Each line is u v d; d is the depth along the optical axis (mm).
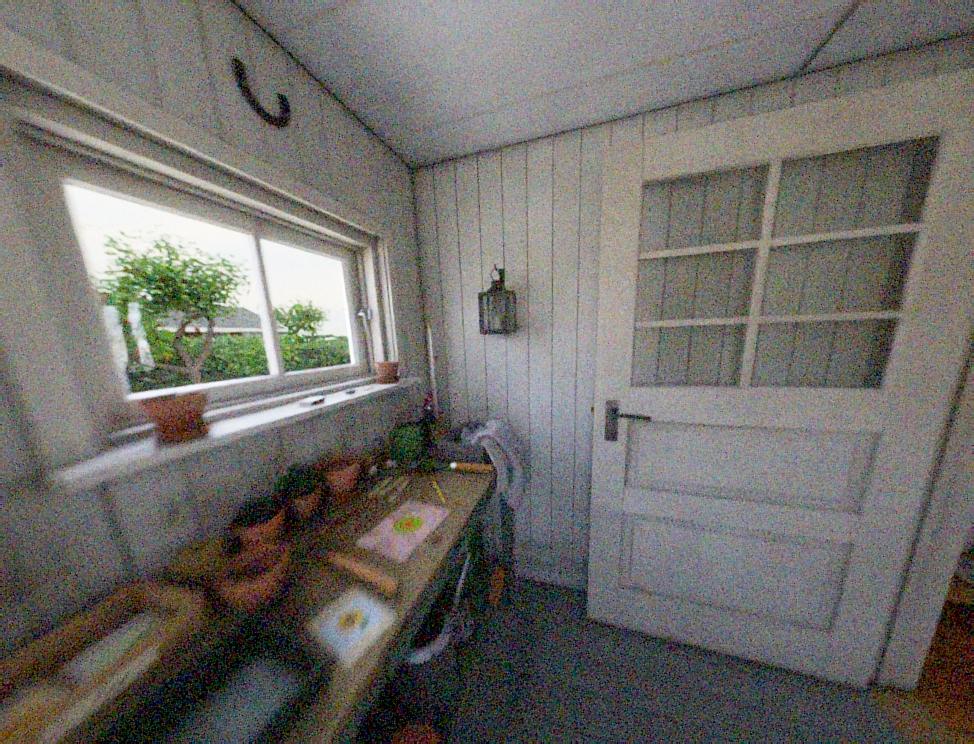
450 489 831
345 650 409
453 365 1378
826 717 930
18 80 403
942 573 900
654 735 903
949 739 871
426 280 1333
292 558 588
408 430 1025
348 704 350
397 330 1163
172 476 543
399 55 743
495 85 843
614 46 740
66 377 423
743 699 982
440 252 1286
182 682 357
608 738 900
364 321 1091
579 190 1075
